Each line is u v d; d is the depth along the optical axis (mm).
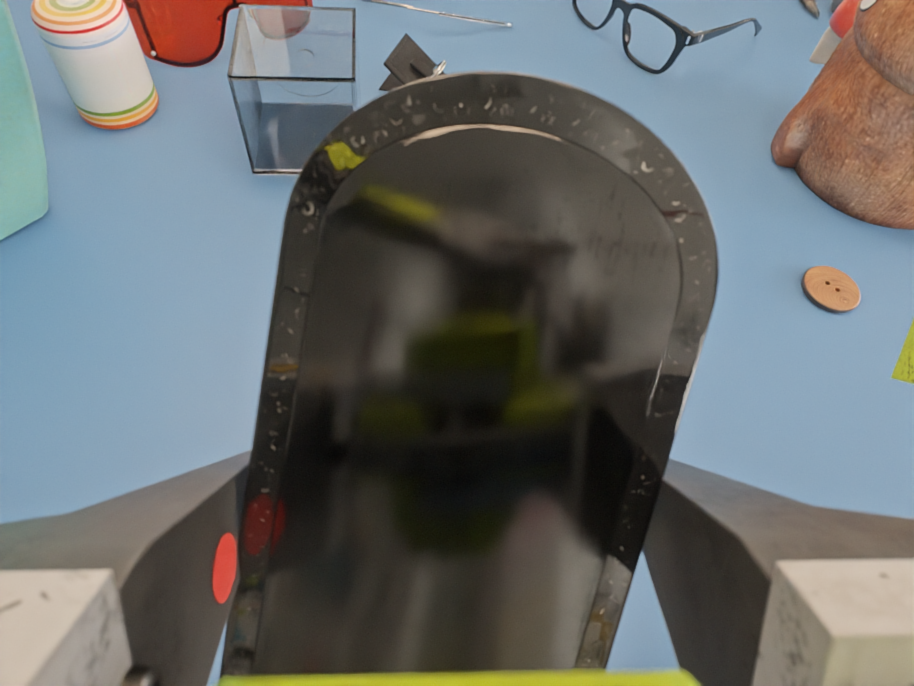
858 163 432
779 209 465
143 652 76
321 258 98
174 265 394
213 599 99
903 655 62
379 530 106
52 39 395
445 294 97
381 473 104
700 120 514
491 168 94
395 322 99
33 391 342
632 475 107
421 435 102
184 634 88
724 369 385
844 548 78
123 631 71
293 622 112
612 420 103
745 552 78
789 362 392
